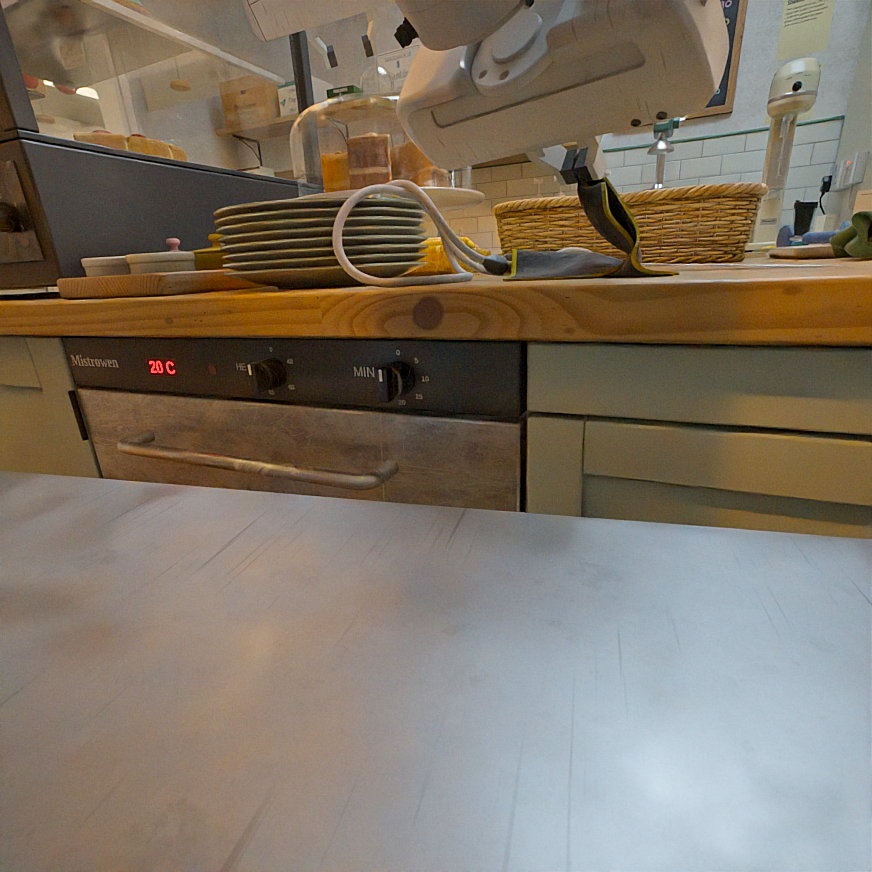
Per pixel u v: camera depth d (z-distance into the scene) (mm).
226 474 520
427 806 132
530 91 308
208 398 498
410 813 131
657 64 265
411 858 121
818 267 354
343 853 123
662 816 127
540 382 351
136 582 237
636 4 242
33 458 682
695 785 134
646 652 179
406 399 402
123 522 297
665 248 598
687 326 290
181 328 456
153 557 258
